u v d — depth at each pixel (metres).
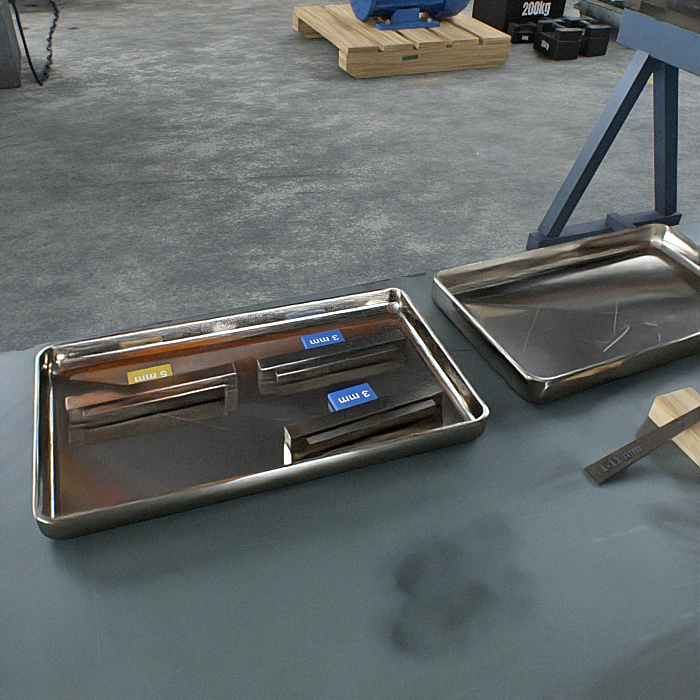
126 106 2.642
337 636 0.328
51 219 1.915
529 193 2.142
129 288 1.656
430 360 0.489
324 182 2.156
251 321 0.505
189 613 0.335
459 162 2.314
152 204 2.003
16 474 0.400
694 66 1.475
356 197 2.080
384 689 0.309
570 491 0.404
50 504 0.378
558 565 0.363
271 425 0.435
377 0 3.092
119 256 1.770
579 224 1.880
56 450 0.412
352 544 0.370
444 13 3.268
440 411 0.450
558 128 2.601
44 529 0.355
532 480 0.410
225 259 1.774
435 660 0.320
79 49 3.237
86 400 0.428
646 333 0.525
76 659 0.315
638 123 2.678
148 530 0.373
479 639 0.329
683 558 0.369
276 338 0.505
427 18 3.366
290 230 1.906
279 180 2.157
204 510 0.384
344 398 0.449
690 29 1.325
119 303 1.605
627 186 2.210
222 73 3.000
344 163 2.276
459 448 0.428
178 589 0.345
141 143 2.358
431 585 0.352
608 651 0.326
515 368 0.459
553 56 3.335
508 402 0.463
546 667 0.319
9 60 2.706
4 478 0.397
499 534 0.378
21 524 0.373
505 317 0.536
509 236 1.919
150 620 0.331
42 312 1.568
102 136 2.398
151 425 0.431
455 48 3.081
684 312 0.549
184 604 0.339
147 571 0.353
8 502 0.384
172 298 1.628
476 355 0.502
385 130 2.522
